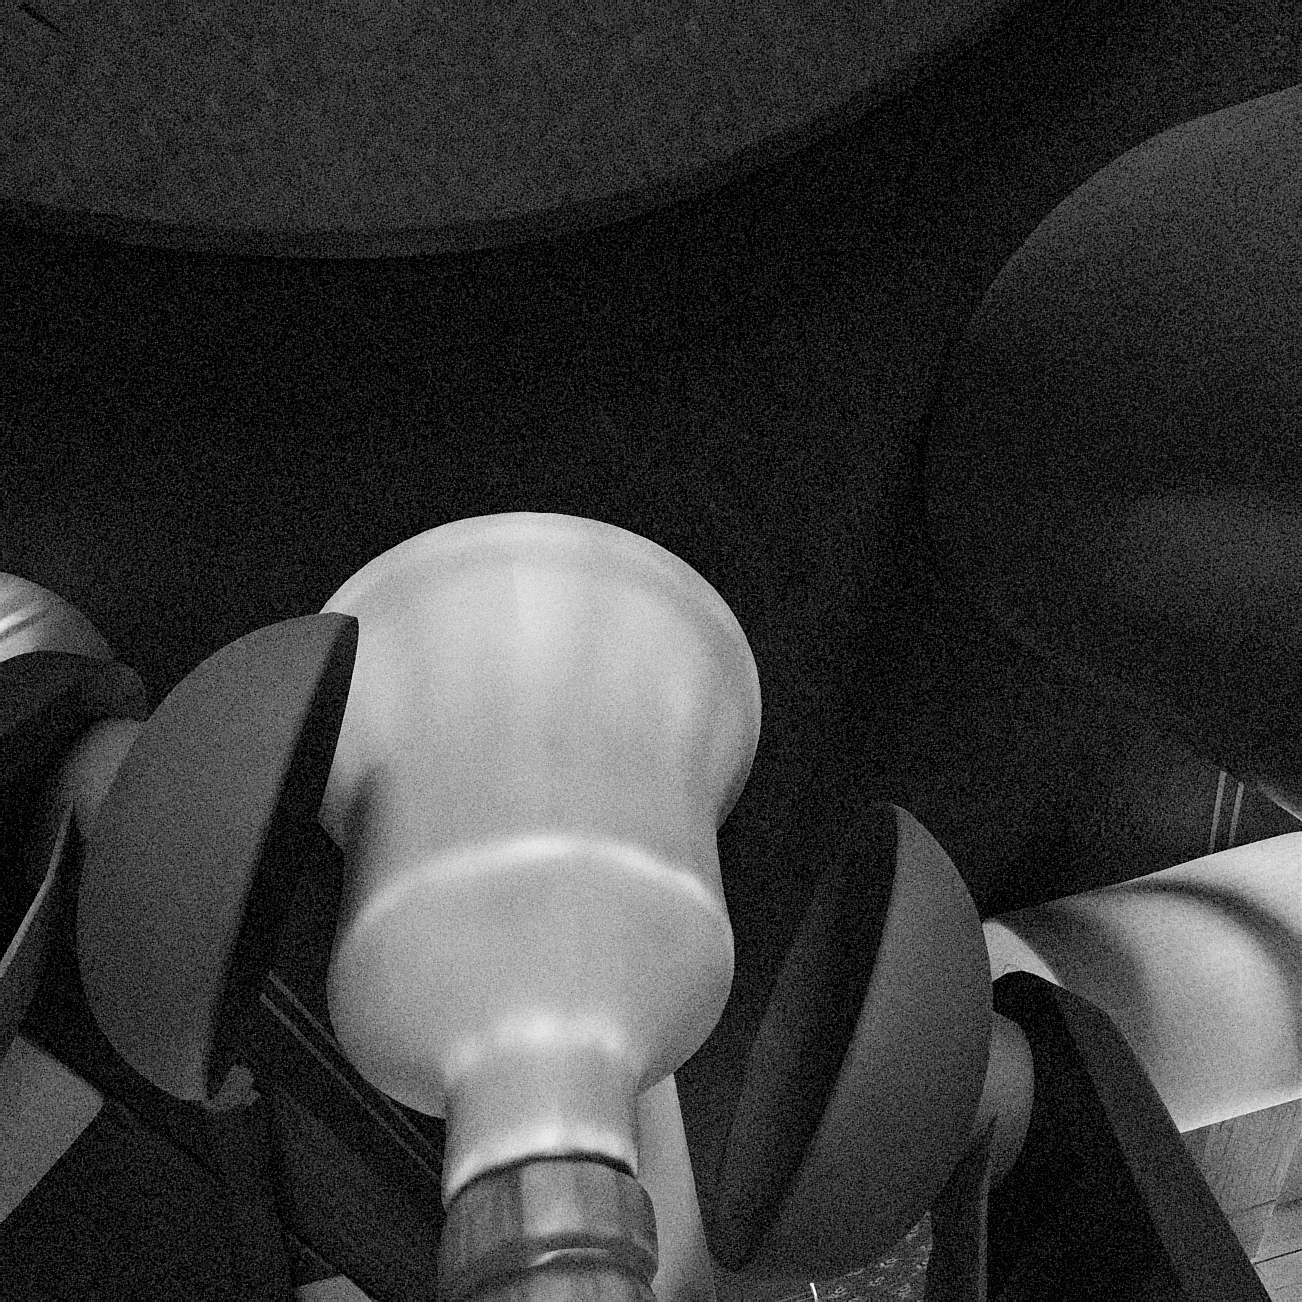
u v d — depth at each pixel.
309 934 0.131
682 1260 0.092
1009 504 0.084
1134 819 0.147
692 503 0.101
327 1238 0.183
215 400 0.087
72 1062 0.141
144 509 0.091
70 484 0.089
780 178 0.084
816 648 0.116
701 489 0.100
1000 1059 0.051
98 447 0.087
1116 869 0.154
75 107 0.068
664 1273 0.091
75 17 0.065
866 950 0.071
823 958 0.075
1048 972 0.129
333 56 0.068
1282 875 0.132
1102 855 0.152
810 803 0.132
